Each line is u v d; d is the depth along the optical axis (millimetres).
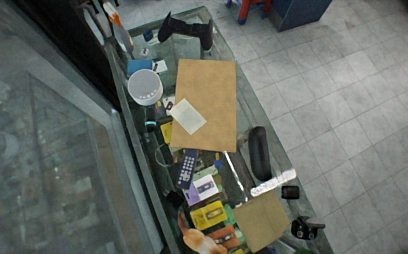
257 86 1865
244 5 1865
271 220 644
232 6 2175
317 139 1718
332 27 2124
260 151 640
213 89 792
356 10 2225
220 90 791
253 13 2149
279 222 644
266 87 1864
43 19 699
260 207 657
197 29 846
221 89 793
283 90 1858
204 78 807
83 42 929
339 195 1570
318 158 1666
